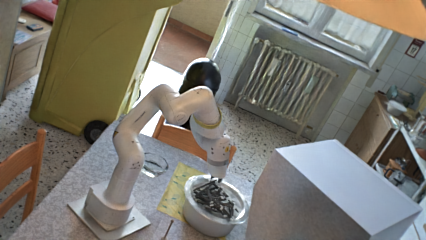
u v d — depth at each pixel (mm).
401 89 4108
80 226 1442
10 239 1295
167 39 5616
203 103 1370
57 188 1542
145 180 1772
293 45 4378
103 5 2739
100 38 2849
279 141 4405
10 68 3073
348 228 1975
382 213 2102
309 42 4151
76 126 3132
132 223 1530
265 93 4620
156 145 2014
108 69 2931
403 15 599
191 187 1679
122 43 2846
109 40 2847
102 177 1686
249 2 4145
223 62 4414
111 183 1443
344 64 4365
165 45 5410
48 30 3374
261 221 2313
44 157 2858
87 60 2922
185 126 3543
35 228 1364
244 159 3837
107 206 1442
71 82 3001
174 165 1938
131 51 2861
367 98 4306
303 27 4271
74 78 2987
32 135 2996
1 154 2728
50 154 2905
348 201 2072
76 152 3027
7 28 2671
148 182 1769
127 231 1490
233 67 4418
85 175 1658
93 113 3080
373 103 4093
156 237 1533
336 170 2297
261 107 4572
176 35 5881
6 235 2254
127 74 2930
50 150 2939
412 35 593
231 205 1602
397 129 3373
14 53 3033
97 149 1817
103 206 1448
